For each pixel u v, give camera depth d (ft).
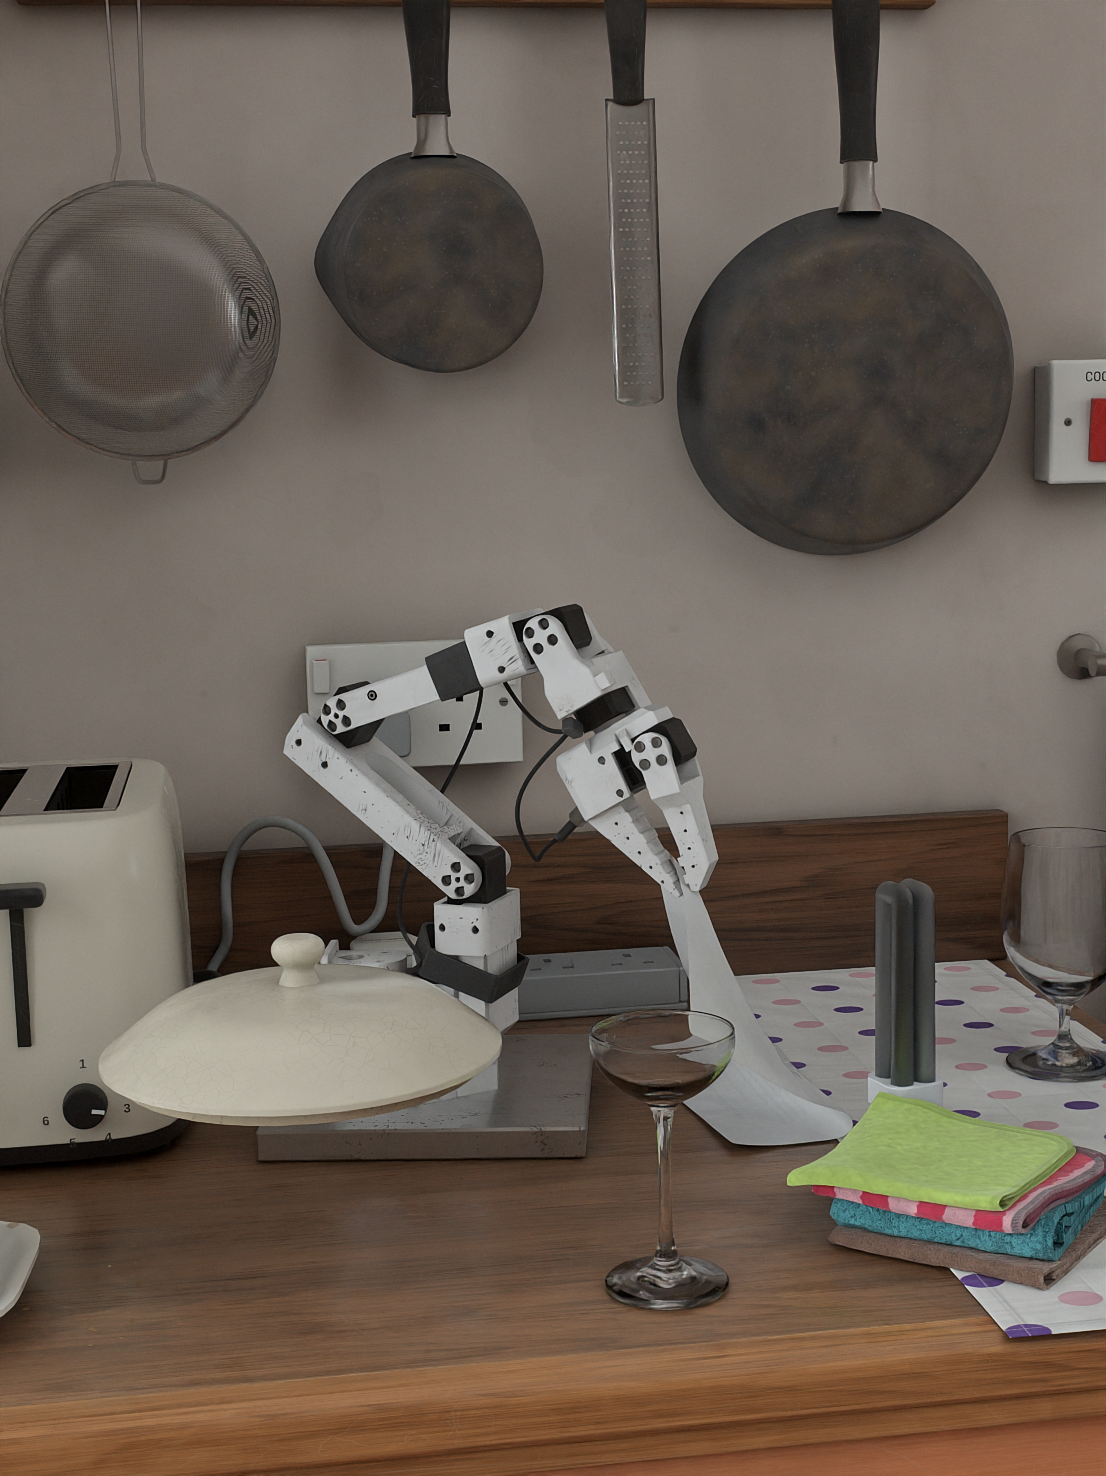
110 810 3.763
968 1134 3.428
